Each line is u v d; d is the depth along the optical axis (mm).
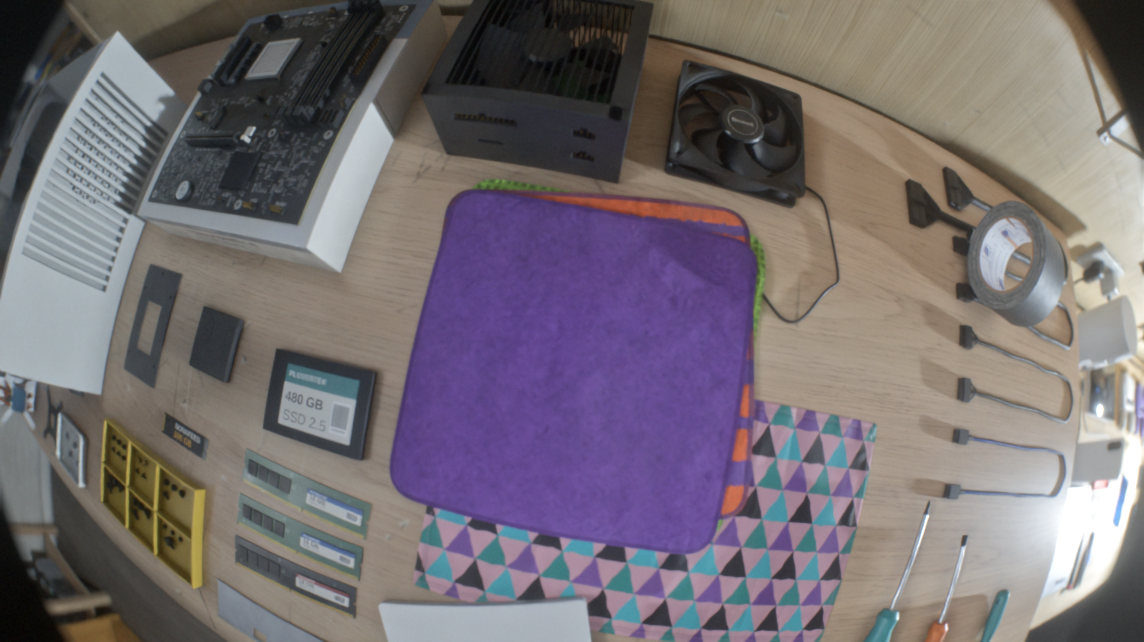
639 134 382
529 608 287
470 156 375
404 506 315
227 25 430
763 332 343
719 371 329
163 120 354
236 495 313
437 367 331
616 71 361
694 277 345
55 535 984
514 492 311
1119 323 287
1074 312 343
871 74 359
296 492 314
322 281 355
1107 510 371
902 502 307
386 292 352
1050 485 294
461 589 300
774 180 345
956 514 300
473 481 312
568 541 309
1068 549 358
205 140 314
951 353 336
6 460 692
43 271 216
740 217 360
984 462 310
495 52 323
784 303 348
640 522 305
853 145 384
